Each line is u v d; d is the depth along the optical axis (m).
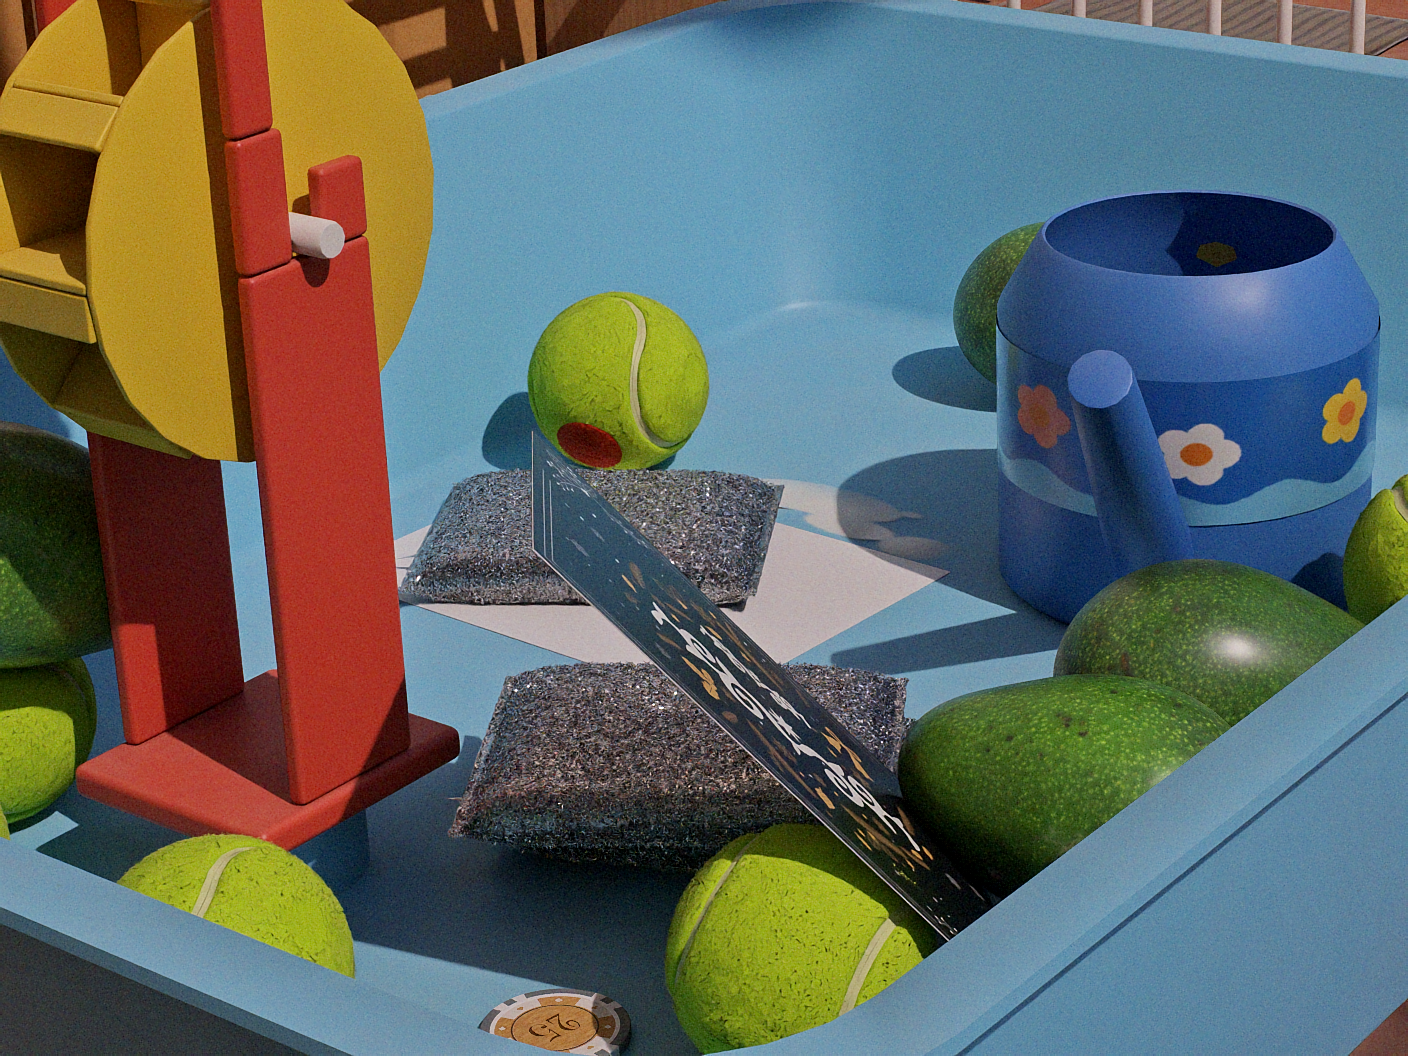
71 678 0.912
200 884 0.752
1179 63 1.210
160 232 0.777
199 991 0.580
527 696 0.913
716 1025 0.749
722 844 0.853
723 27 1.282
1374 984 0.780
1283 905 0.710
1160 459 0.928
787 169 1.312
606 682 0.912
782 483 1.149
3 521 0.844
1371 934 0.766
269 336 0.796
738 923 0.745
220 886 0.752
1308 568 1.003
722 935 0.747
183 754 0.877
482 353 1.189
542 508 0.765
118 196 0.763
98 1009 0.638
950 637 1.020
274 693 0.912
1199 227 1.069
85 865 0.900
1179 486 0.982
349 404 0.824
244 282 0.788
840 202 1.317
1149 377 0.972
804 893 0.745
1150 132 1.224
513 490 1.104
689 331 1.153
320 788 0.847
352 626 0.844
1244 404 0.972
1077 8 2.522
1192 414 0.973
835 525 1.110
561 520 0.772
